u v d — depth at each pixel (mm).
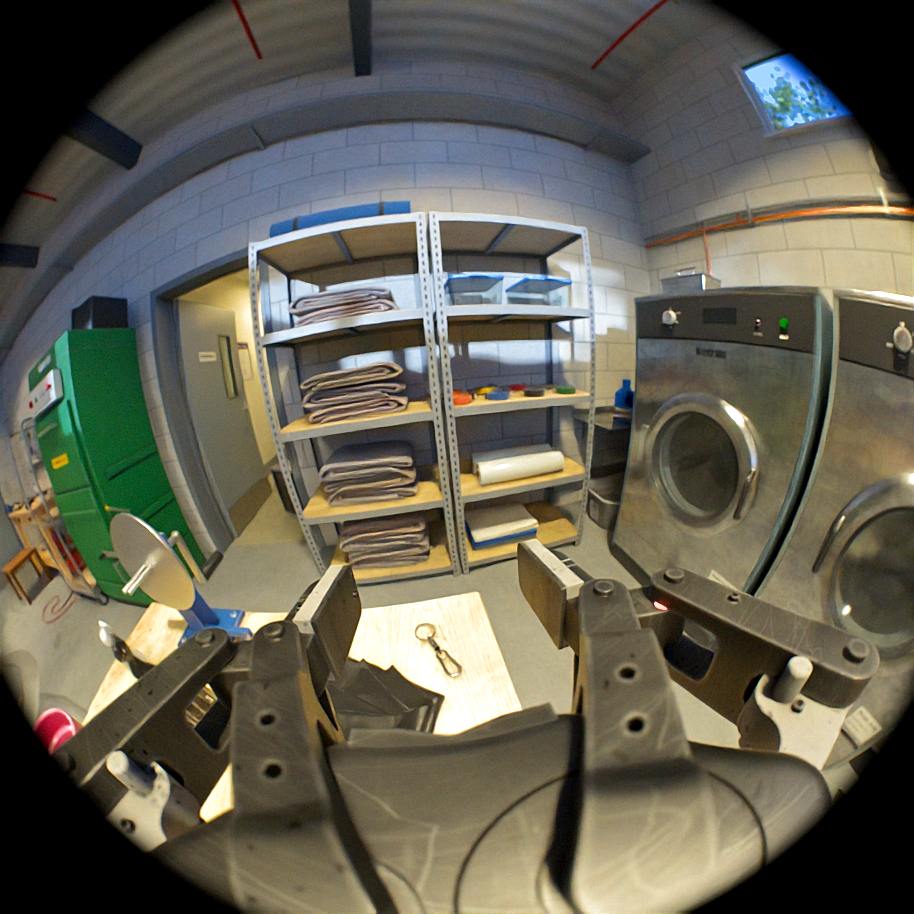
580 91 960
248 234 1073
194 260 1006
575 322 1711
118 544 179
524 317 1549
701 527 828
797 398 431
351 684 250
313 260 1173
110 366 755
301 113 666
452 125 1058
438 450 1278
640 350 1101
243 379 2456
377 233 1035
